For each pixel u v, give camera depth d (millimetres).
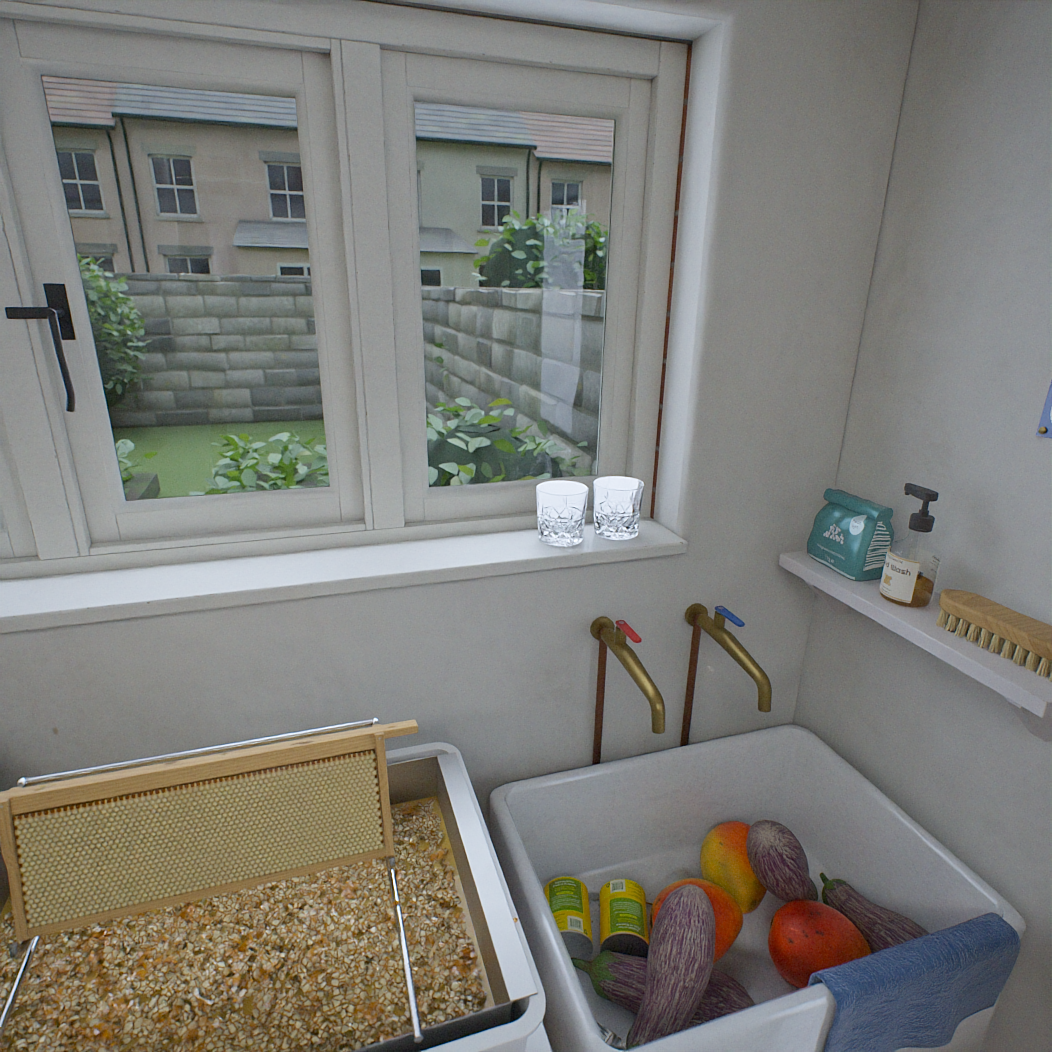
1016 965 951
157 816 668
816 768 1211
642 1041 861
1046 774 883
